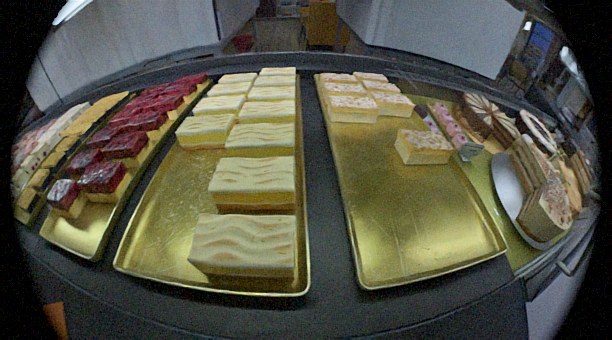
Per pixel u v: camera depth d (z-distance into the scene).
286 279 0.181
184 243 0.202
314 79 0.581
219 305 0.161
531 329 0.102
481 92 0.638
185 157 0.311
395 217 0.239
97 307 0.119
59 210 0.177
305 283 0.176
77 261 0.151
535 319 0.109
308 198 0.262
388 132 0.382
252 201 0.228
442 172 0.303
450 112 0.603
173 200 0.245
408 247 0.209
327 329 0.151
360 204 0.253
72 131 0.334
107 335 0.104
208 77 0.564
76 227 0.184
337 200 0.261
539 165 0.286
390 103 0.411
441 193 0.269
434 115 0.553
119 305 0.134
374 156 0.324
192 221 0.224
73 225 0.185
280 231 0.178
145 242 0.195
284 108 0.342
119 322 0.119
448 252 0.200
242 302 0.166
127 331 0.116
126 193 0.233
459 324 0.137
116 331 0.111
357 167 0.303
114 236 0.194
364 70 0.595
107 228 0.185
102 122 0.403
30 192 0.157
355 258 0.185
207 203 0.246
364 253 0.205
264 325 0.152
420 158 0.303
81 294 0.120
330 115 0.395
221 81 0.475
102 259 0.166
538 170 0.289
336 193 0.270
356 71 0.584
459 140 0.470
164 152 0.325
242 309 0.161
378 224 0.232
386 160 0.318
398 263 0.195
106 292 0.139
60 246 0.140
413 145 0.292
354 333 0.148
